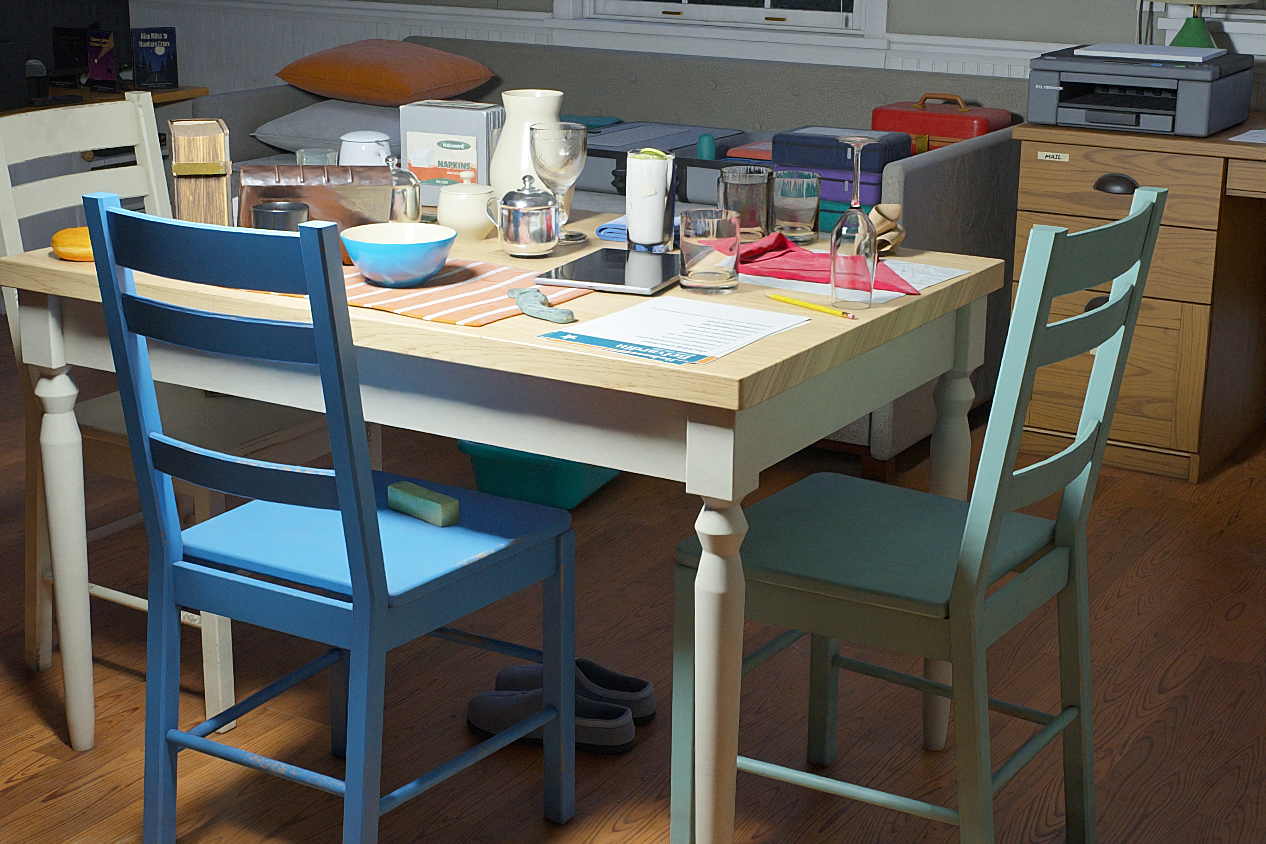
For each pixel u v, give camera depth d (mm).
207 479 2440
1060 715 2689
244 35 6240
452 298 2590
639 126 5121
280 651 3411
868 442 4341
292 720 3143
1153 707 3224
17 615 3557
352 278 2703
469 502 2757
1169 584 3766
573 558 2728
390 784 2933
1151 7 4757
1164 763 3027
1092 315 2370
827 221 4298
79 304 2809
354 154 3310
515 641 3464
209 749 2576
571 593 2738
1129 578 3795
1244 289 4454
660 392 2286
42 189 3213
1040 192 4370
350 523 2360
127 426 2504
